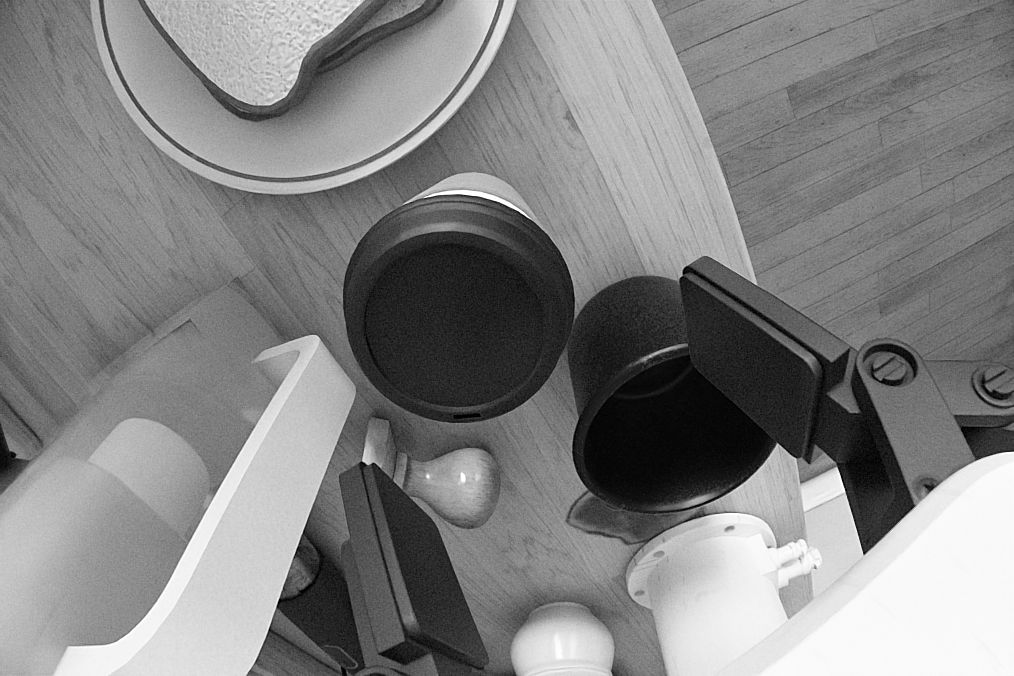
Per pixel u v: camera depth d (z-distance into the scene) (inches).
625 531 13.06
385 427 9.82
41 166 7.48
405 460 10.08
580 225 8.61
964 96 34.06
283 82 6.10
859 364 2.68
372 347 5.08
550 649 13.17
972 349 50.01
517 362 5.16
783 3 31.95
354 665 13.73
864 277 45.10
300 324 9.61
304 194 8.22
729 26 33.42
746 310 3.29
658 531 13.14
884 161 38.50
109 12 5.65
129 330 9.63
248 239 8.63
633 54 7.04
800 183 40.25
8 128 6.94
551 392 10.52
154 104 6.63
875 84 34.75
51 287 8.97
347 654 13.34
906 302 46.56
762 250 43.90
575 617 14.00
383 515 3.19
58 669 3.22
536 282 4.65
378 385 5.21
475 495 9.84
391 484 3.76
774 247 43.70
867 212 41.35
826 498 57.72
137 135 7.41
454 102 6.81
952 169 38.18
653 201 8.35
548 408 10.75
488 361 5.15
